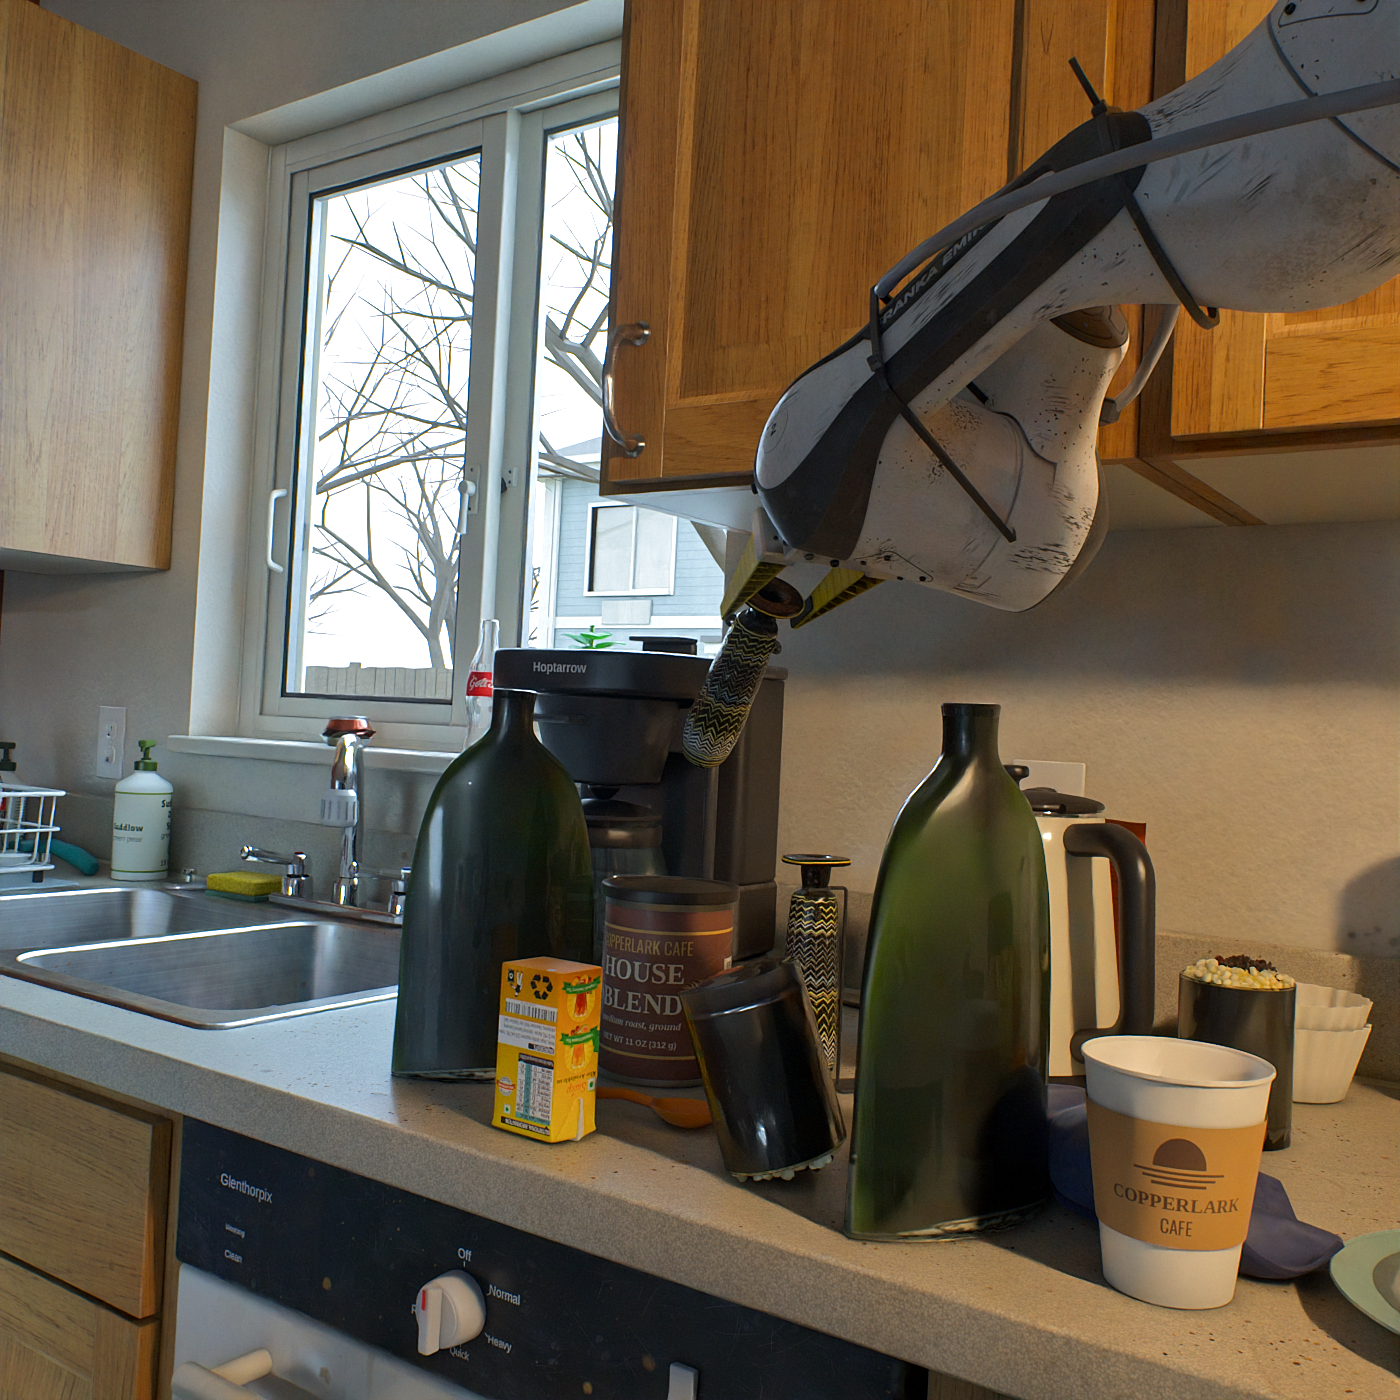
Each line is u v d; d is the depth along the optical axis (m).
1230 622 1.188
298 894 1.726
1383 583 1.120
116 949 1.422
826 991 0.969
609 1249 0.750
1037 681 1.286
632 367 1.155
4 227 1.864
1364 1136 0.935
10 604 2.351
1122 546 1.246
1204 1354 0.587
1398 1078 1.078
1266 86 0.502
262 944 1.572
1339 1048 1.005
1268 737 1.166
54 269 1.924
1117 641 1.244
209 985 1.512
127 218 2.013
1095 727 1.252
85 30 1.952
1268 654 1.169
